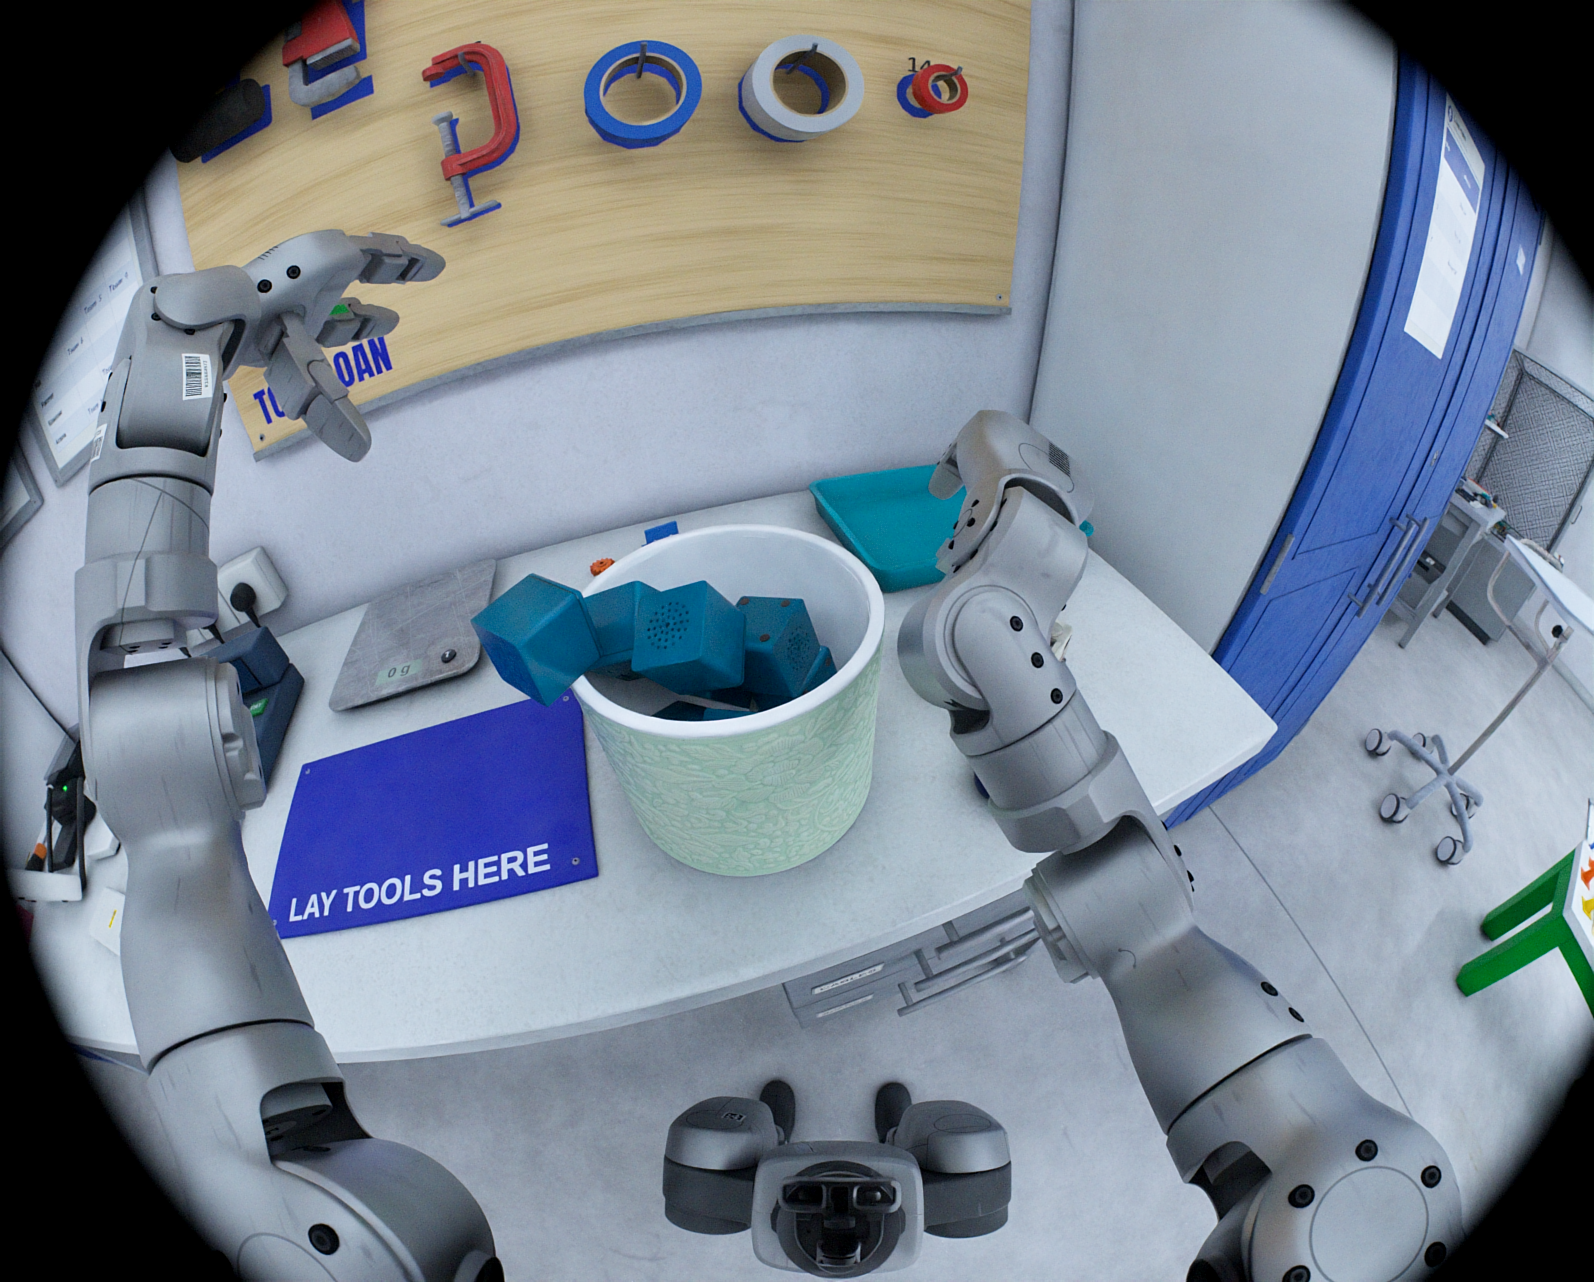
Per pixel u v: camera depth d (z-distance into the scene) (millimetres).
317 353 165
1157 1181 696
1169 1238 592
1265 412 423
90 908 205
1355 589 683
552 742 429
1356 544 557
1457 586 1930
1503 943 677
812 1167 306
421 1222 65
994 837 377
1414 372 343
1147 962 182
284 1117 68
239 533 441
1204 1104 113
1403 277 243
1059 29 349
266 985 86
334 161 235
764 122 365
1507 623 872
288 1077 72
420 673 464
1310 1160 71
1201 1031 133
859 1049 976
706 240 474
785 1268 247
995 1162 342
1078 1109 846
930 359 687
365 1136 94
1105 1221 655
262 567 469
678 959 313
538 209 383
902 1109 857
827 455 744
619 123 314
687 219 450
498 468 577
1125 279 519
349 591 579
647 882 350
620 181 394
